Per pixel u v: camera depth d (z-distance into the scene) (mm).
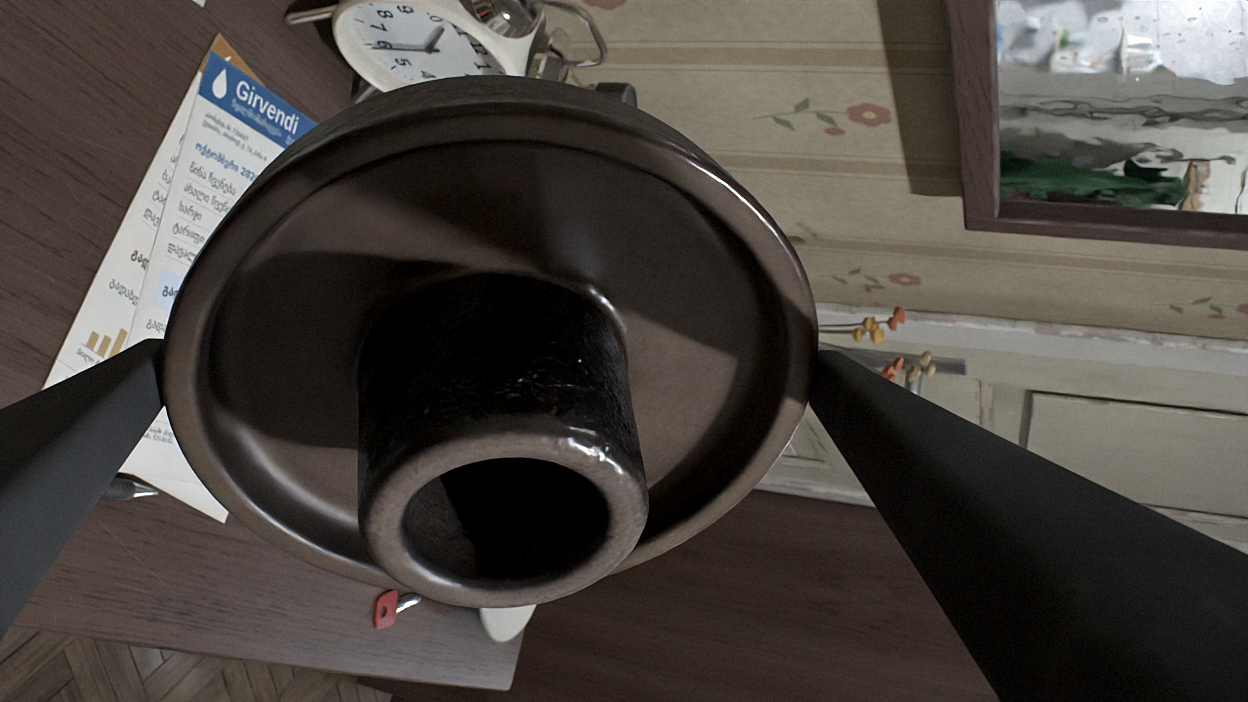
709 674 1785
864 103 617
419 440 121
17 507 98
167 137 459
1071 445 1206
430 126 119
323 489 164
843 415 136
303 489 164
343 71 571
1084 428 1130
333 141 120
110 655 1458
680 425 162
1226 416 985
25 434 110
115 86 431
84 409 119
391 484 123
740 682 1760
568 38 520
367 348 144
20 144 391
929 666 1652
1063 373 966
